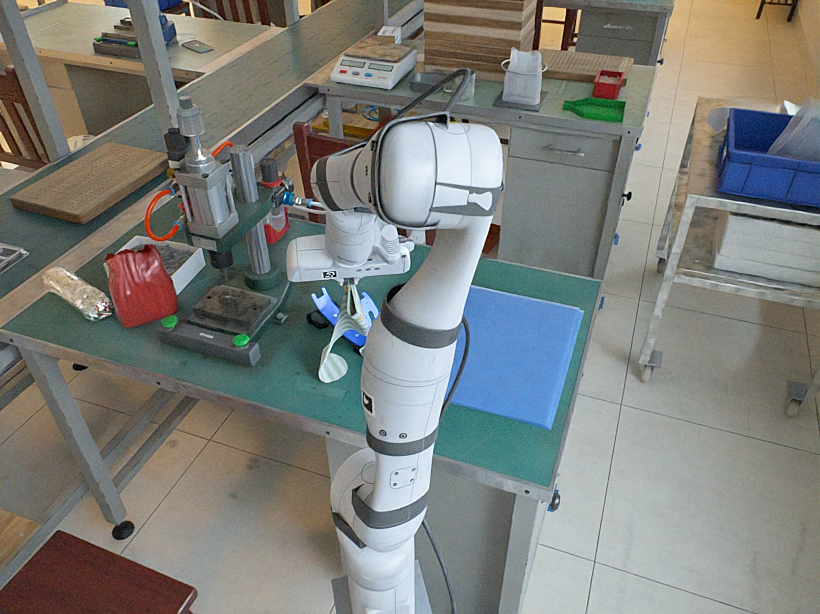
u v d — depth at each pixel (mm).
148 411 1927
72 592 1252
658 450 2062
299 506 1907
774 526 1857
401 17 3172
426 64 2505
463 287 611
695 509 1899
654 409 2194
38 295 1452
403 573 863
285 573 1749
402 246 1054
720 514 1886
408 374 643
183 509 1902
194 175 1135
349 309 1145
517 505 1129
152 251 1313
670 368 2344
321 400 1209
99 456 1660
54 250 1590
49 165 1929
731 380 2298
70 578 1274
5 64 2934
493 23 2331
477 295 1437
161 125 1762
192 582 1731
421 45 2772
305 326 1371
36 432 2126
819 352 2408
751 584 1726
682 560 1777
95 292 1387
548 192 2427
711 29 5378
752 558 1782
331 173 804
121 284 1304
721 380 2298
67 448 2075
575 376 1255
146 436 2111
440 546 1371
